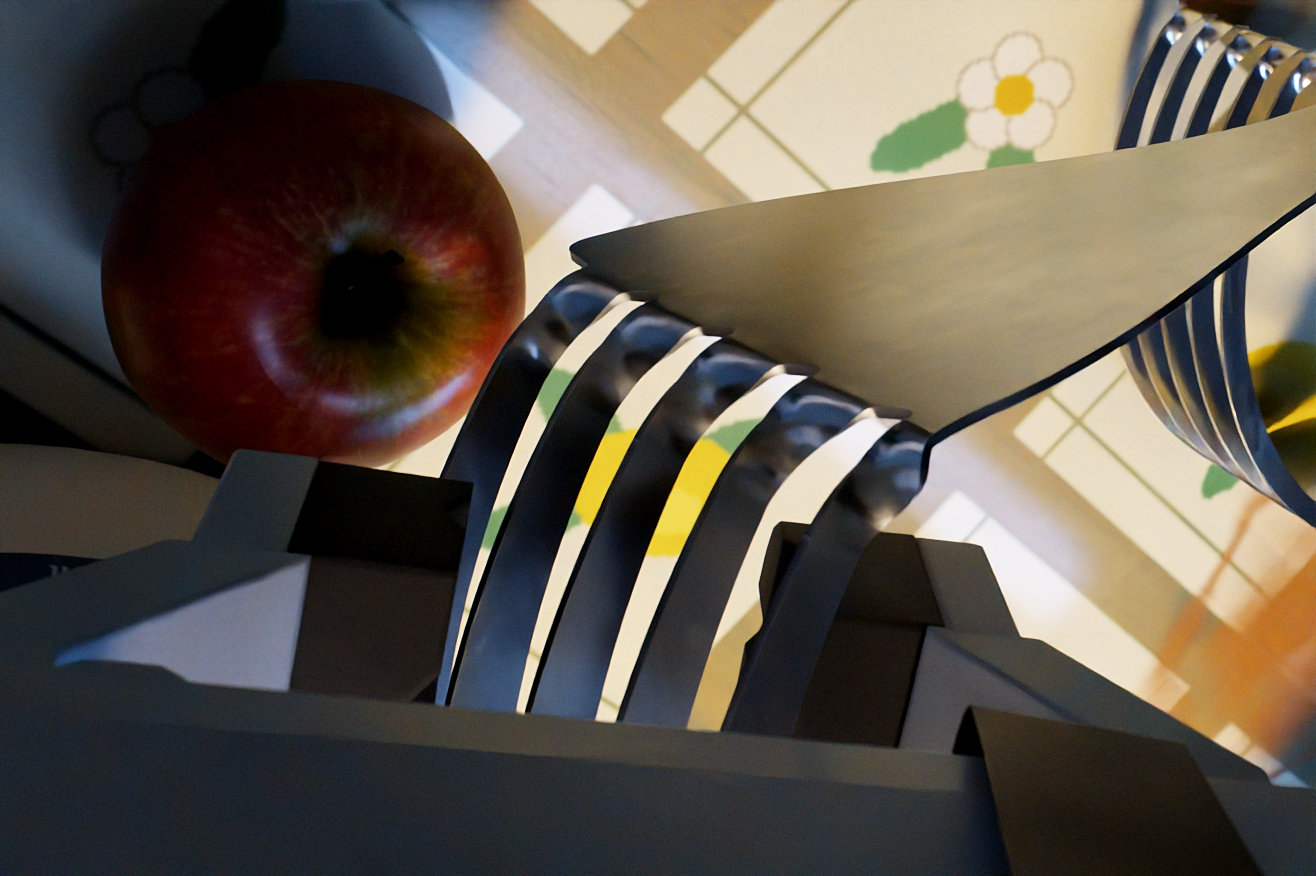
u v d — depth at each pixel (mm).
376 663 118
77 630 99
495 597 135
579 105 359
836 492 116
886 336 130
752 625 413
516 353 143
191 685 84
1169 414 416
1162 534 452
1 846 70
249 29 328
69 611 101
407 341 298
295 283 287
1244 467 404
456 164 304
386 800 78
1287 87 368
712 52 367
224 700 83
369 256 297
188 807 74
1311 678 488
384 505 124
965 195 157
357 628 117
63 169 322
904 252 145
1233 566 467
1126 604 457
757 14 368
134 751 77
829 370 125
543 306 143
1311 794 100
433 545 121
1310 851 93
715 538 122
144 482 332
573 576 128
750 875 80
